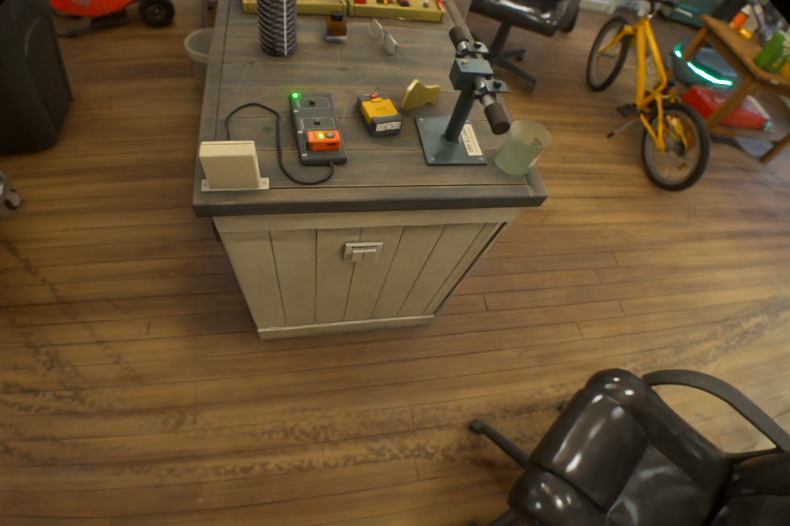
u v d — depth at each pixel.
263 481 1.262
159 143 1.851
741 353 1.782
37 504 1.102
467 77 0.697
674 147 2.036
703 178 2.372
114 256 1.548
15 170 1.664
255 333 1.492
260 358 1.451
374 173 0.797
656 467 0.964
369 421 1.404
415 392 1.476
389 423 1.410
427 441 1.400
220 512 1.197
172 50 2.196
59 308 1.415
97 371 1.335
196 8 2.438
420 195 0.788
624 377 1.036
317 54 0.956
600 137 2.376
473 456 1.397
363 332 1.557
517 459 1.328
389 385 1.474
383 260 1.049
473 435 1.432
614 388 1.019
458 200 0.809
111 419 1.271
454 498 1.322
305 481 1.282
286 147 0.795
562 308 1.746
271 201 0.730
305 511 1.238
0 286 1.411
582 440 0.932
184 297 1.515
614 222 2.046
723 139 2.649
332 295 1.219
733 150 2.606
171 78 2.079
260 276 1.035
